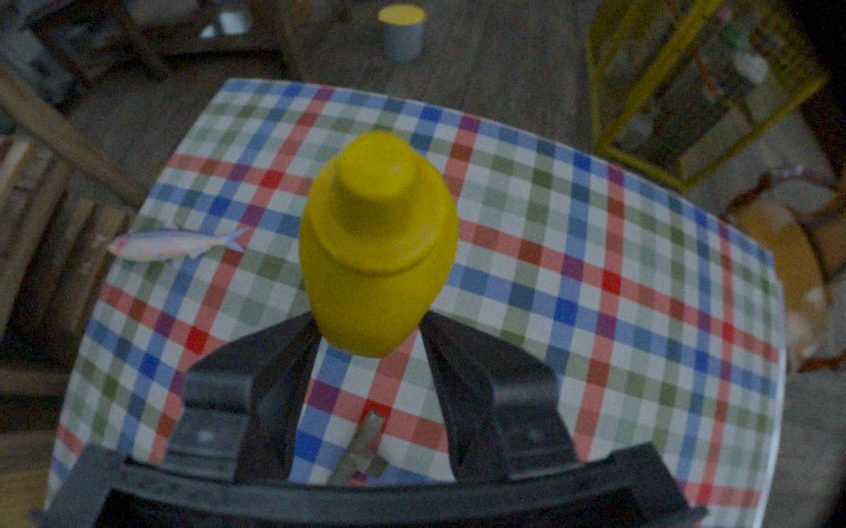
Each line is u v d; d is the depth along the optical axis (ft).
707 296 1.141
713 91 2.563
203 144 1.468
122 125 5.212
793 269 1.636
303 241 0.337
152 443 1.075
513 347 0.299
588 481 0.183
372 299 0.327
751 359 1.039
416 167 0.208
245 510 0.165
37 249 2.520
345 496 0.181
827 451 2.665
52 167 1.407
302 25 4.705
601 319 1.144
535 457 0.203
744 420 0.966
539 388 0.236
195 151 1.458
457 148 1.377
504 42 5.278
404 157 0.207
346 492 0.191
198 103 5.135
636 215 1.262
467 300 1.188
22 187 1.327
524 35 5.370
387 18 4.385
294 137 1.435
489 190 1.311
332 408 1.103
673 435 0.993
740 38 2.147
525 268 1.213
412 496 0.182
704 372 1.050
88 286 2.291
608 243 1.229
